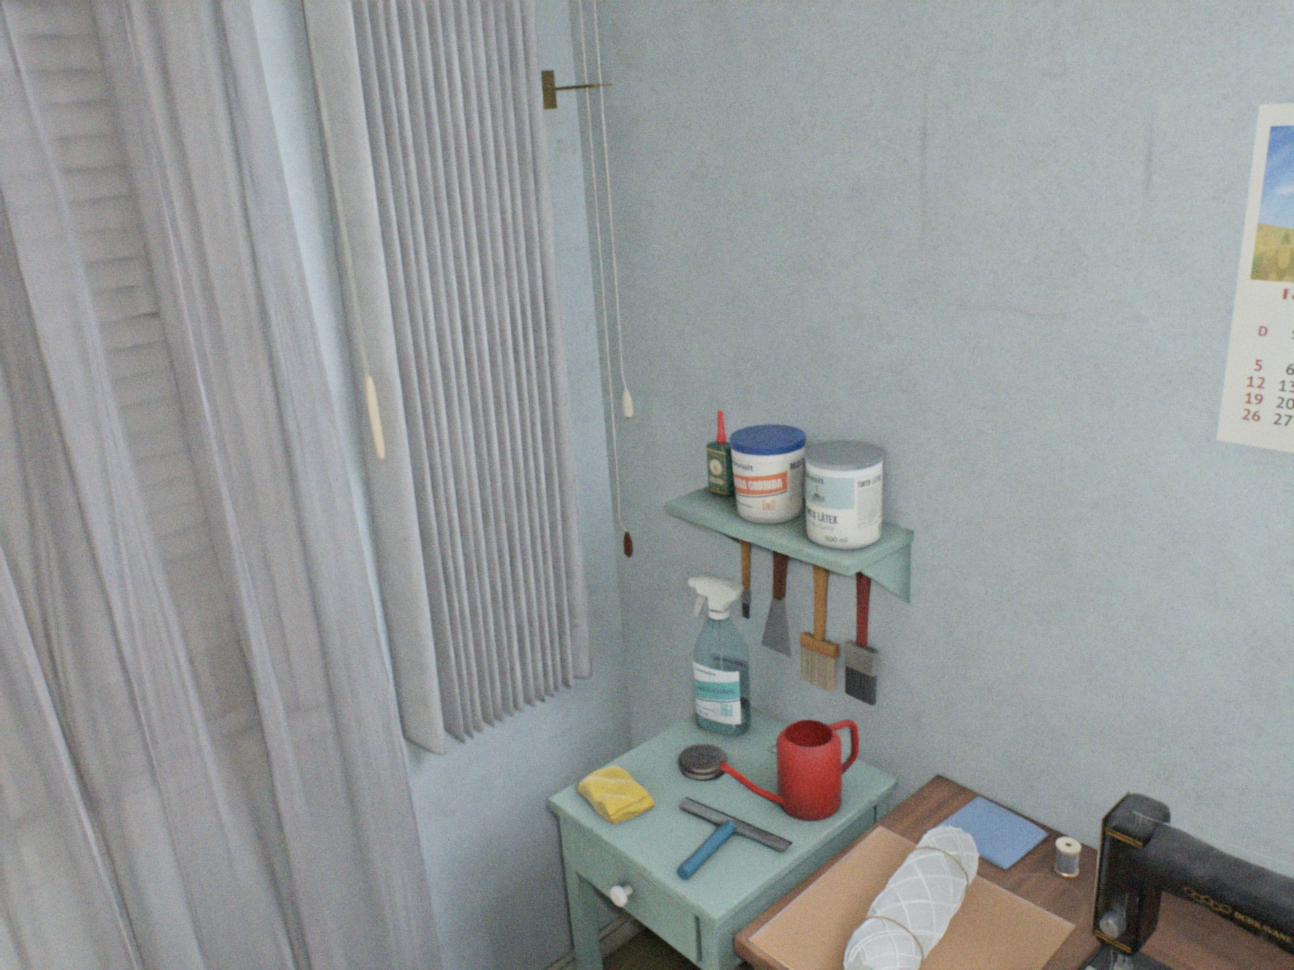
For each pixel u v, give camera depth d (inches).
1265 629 45.18
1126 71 43.08
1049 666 53.89
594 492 77.40
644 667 81.61
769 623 66.23
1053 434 50.08
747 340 63.47
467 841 76.31
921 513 57.29
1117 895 42.49
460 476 64.45
